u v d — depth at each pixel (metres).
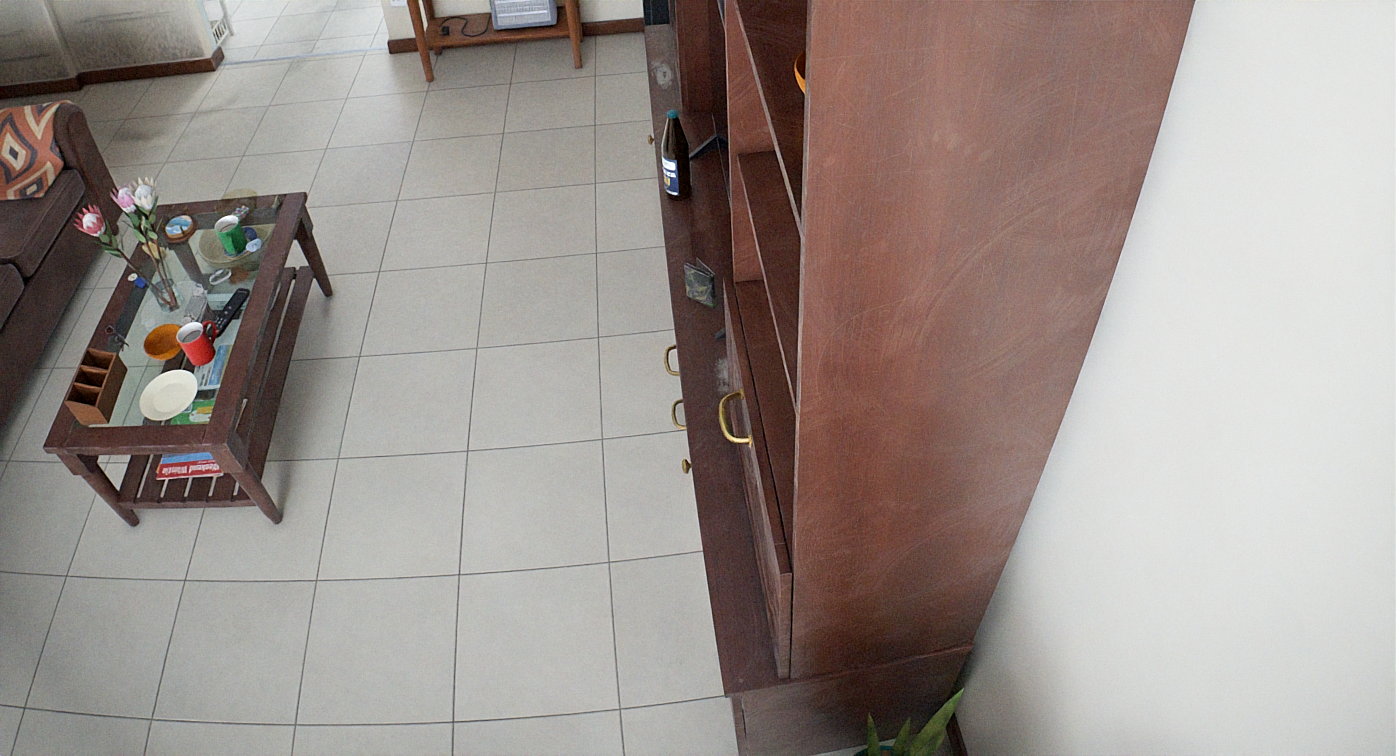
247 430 2.173
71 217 2.637
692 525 2.189
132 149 3.440
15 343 2.214
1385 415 0.564
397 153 3.511
